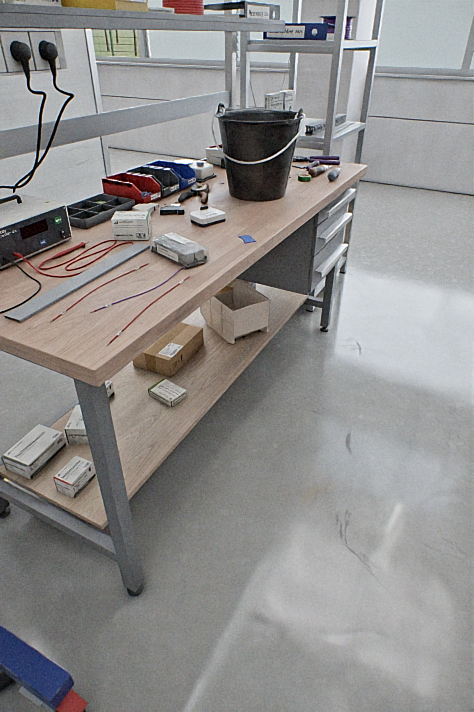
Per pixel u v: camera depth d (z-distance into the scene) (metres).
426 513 1.631
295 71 2.777
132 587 1.350
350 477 1.761
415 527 1.585
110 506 1.155
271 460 1.827
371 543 1.533
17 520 1.593
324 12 4.218
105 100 6.364
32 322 0.963
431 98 4.627
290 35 2.181
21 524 1.581
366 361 2.386
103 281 1.124
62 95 3.243
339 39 2.044
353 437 1.936
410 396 2.158
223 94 2.175
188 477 1.754
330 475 1.768
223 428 1.973
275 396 2.150
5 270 1.171
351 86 4.446
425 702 1.169
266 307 2.122
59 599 1.373
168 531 1.563
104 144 3.688
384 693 1.185
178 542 1.530
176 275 1.155
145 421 1.712
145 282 1.121
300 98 4.674
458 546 1.527
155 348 1.947
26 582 1.415
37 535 1.547
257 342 2.156
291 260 2.007
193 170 1.814
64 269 1.179
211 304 2.187
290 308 2.426
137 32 5.716
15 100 2.951
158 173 1.756
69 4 1.242
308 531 1.568
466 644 1.282
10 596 1.379
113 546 1.318
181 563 1.470
